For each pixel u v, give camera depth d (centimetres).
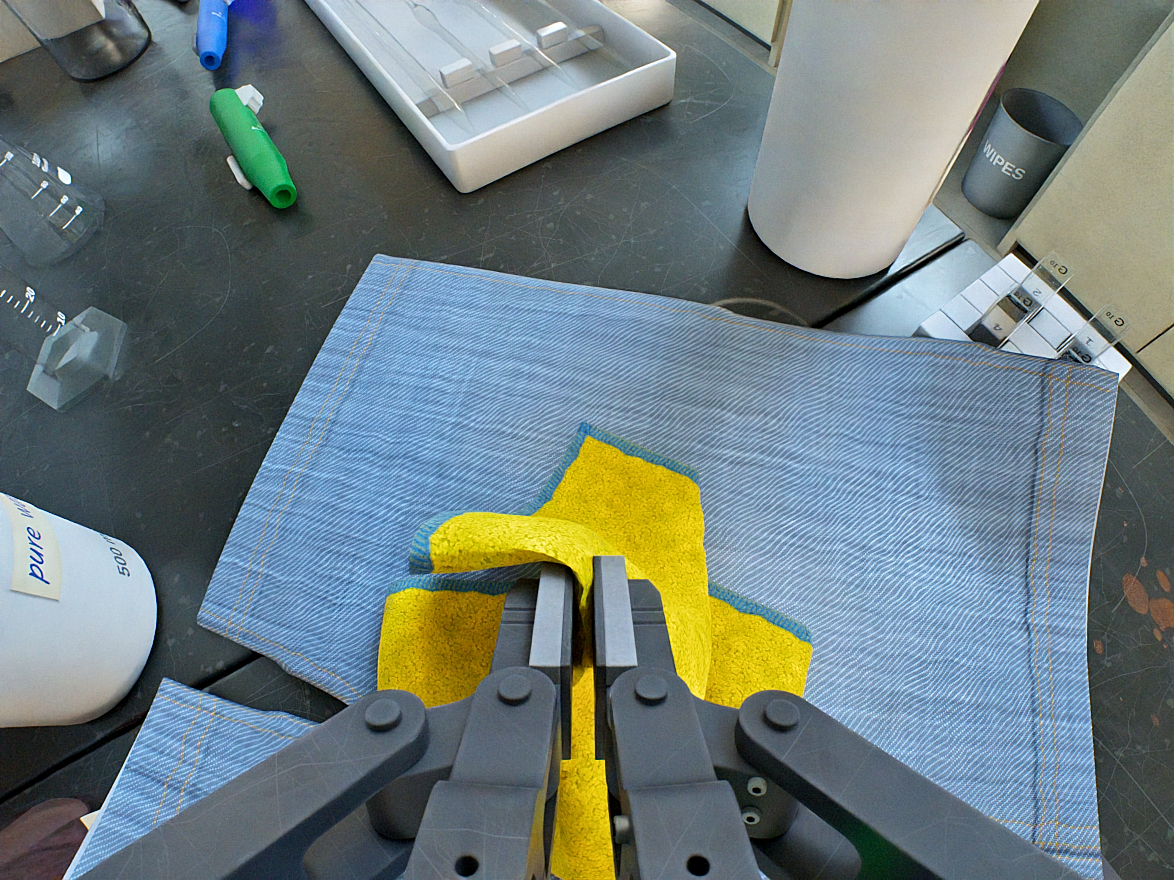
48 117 36.2
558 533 11.9
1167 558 18.9
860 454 21.0
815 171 20.7
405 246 27.1
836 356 22.5
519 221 27.5
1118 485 20.4
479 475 21.1
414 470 21.3
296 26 38.2
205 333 25.5
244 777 6.3
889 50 15.5
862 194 20.5
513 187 28.6
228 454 22.6
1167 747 16.1
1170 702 16.7
